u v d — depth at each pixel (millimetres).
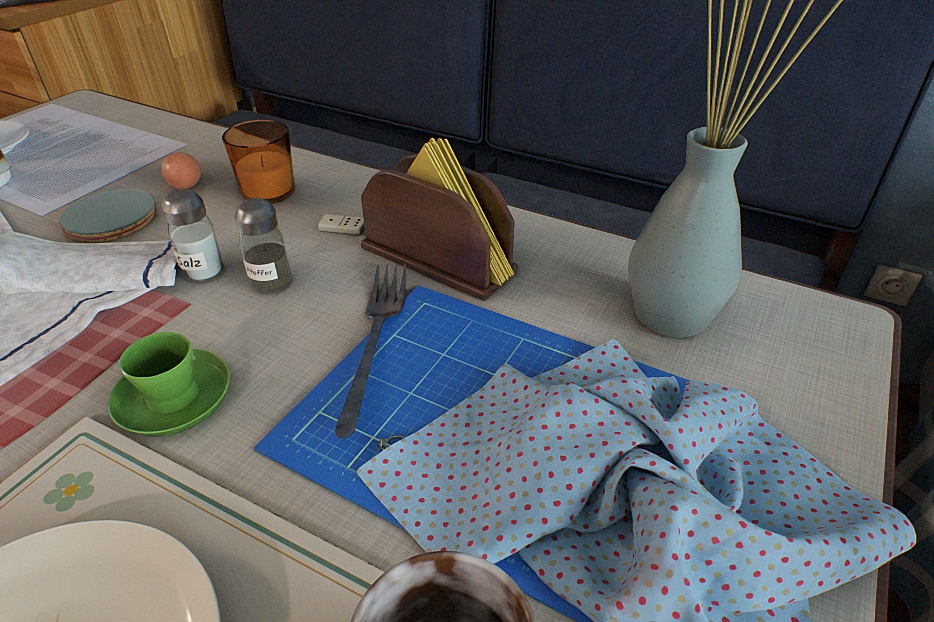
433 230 584
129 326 563
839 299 586
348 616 362
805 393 496
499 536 380
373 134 1745
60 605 362
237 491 431
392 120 1572
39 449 460
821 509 406
